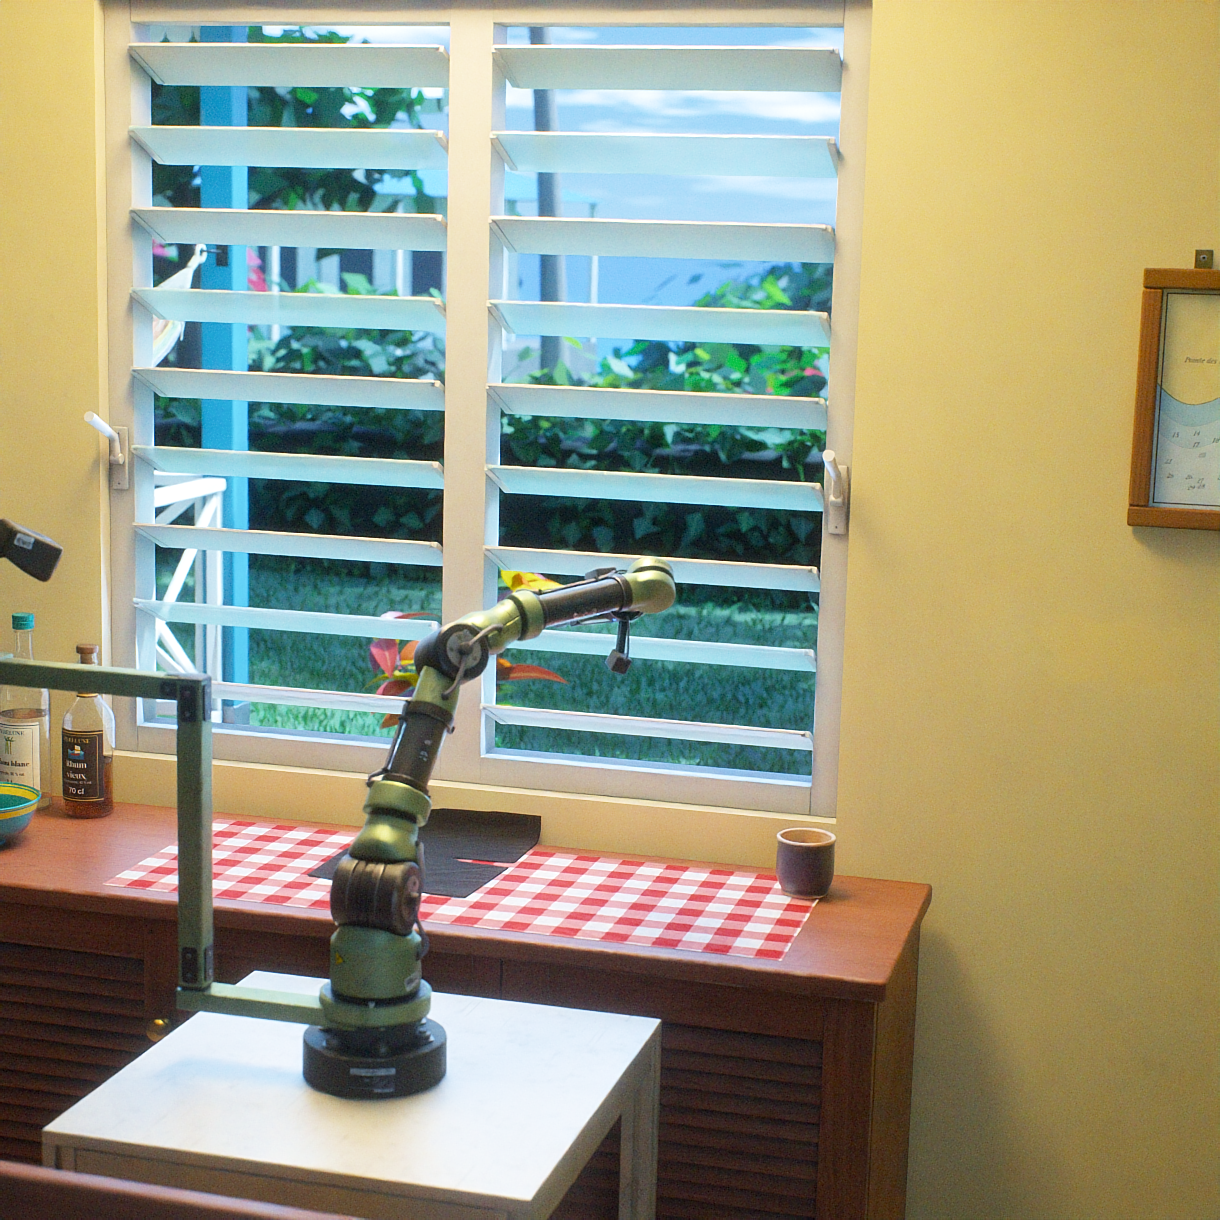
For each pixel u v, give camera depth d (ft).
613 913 10.071
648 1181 9.263
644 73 10.745
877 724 10.703
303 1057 8.530
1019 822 10.595
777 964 9.439
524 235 10.976
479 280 10.979
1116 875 10.513
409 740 8.674
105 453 11.629
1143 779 10.407
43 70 11.310
